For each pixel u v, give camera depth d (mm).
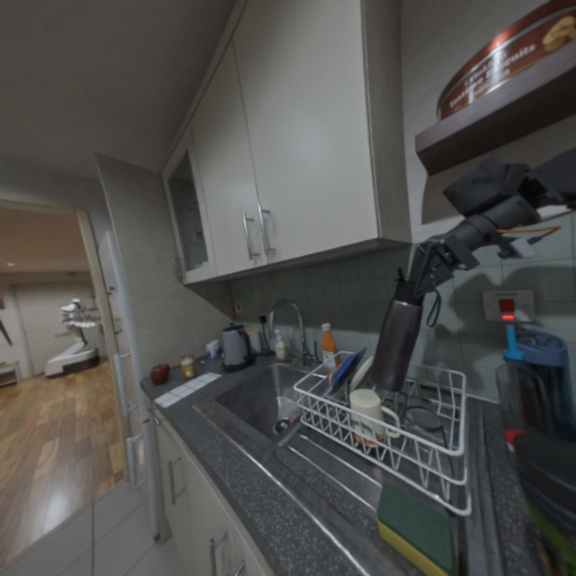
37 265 4112
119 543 1255
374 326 810
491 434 507
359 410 480
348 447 483
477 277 588
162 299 1223
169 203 1259
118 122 1104
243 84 664
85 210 1511
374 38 474
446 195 376
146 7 730
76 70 886
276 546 356
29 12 751
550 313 518
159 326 1203
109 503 1483
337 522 370
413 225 680
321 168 514
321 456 498
